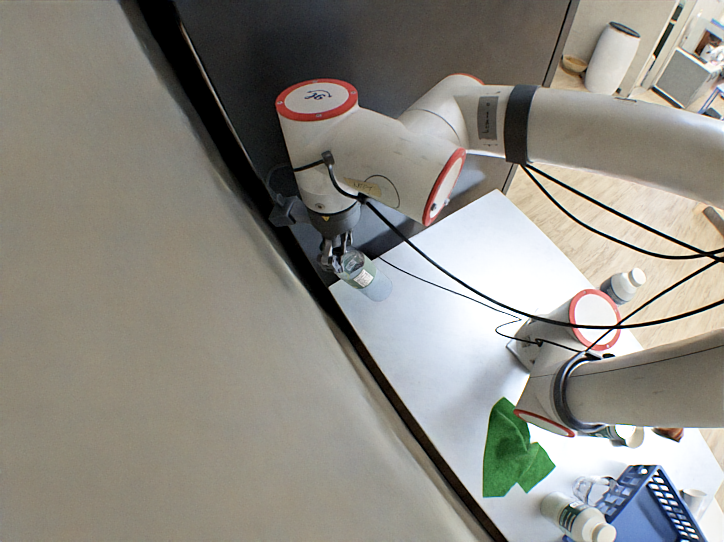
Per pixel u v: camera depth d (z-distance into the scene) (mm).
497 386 591
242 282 200
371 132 219
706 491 394
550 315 510
